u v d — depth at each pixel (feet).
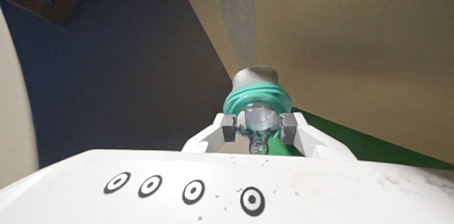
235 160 0.179
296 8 0.794
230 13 1.065
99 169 0.194
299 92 1.816
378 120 1.592
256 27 1.070
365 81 1.094
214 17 1.199
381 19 0.684
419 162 0.888
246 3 0.916
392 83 1.010
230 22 1.159
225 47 1.604
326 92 1.502
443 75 0.837
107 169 0.192
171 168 0.179
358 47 0.853
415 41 0.722
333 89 1.387
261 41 1.197
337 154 0.197
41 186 0.184
